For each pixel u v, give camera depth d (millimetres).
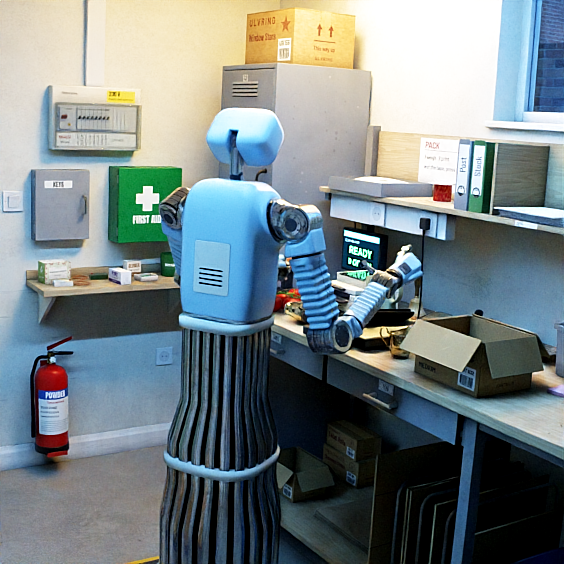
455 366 2229
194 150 4018
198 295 2307
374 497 2629
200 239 2281
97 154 3779
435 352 2309
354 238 3402
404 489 2689
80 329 3897
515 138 2902
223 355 2310
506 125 2906
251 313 2271
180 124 3956
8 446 3816
